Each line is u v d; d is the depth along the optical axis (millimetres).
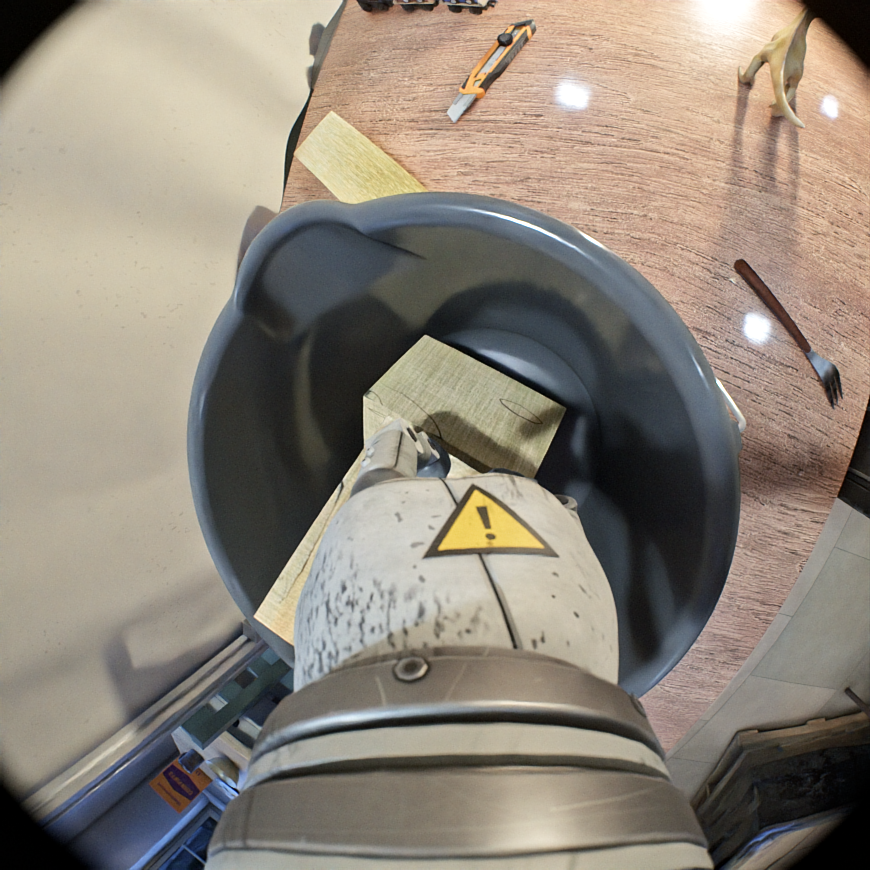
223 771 862
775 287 281
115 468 347
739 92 236
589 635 50
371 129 389
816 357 267
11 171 141
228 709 628
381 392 304
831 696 851
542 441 299
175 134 268
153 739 361
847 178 210
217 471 257
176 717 407
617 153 309
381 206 160
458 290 259
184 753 1074
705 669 372
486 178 361
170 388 394
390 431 123
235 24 245
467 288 252
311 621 57
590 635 51
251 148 373
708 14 211
